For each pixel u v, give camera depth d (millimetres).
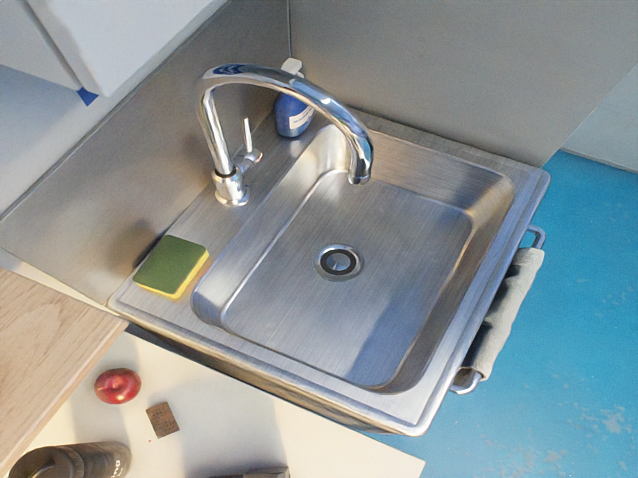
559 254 1689
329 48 817
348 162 1004
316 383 691
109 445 674
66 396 396
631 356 1534
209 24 601
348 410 677
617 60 631
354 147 532
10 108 427
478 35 680
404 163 936
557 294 1624
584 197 1793
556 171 1843
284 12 753
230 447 727
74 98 485
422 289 913
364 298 904
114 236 665
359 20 738
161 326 724
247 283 916
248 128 732
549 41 645
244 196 817
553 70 683
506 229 803
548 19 617
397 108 888
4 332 408
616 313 1597
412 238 960
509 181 848
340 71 858
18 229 500
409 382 727
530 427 1439
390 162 950
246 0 645
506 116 799
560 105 734
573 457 1404
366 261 938
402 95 851
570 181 1824
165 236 758
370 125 897
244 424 742
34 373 394
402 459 722
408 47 748
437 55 740
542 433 1432
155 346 793
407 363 826
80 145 516
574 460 1400
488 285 758
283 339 869
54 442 728
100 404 753
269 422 743
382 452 726
